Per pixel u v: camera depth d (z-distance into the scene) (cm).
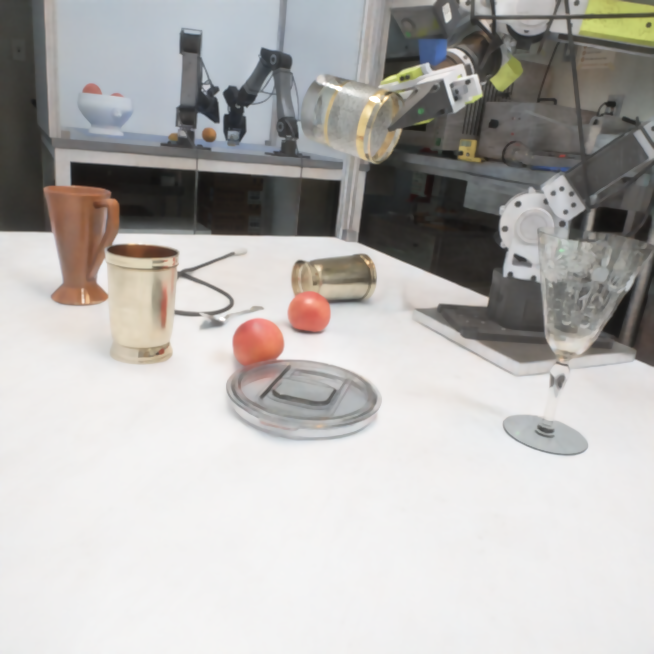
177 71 314.4
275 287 96.5
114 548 35.6
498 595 35.3
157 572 34.1
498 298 81.2
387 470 47.2
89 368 59.4
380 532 39.7
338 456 48.4
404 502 43.3
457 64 70.9
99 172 331.2
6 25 325.6
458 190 318.4
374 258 127.9
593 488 47.9
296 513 40.7
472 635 32.2
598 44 73.0
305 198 442.1
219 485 42.8
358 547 38.0
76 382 56.1
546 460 51.5
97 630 29.9
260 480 44.0
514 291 77.3
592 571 38.2
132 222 281.3
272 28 328.8
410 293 102.2
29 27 330.7
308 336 75.5
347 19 267.9
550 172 200.1
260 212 379.6
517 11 69.2
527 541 40.5
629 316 167.2
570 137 217.7
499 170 204.1
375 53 243.5
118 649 29.0
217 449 47.5
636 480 49.9
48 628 29.7
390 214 295.3
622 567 38.9
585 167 71.4
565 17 62.7
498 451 52.1
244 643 30.1
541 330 78.9
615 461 52.6
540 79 253.0
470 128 244.7
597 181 72.1
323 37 289.2
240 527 38.7
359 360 69.4
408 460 49.0
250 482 43.6
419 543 39.1
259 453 47.6
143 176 342.7
